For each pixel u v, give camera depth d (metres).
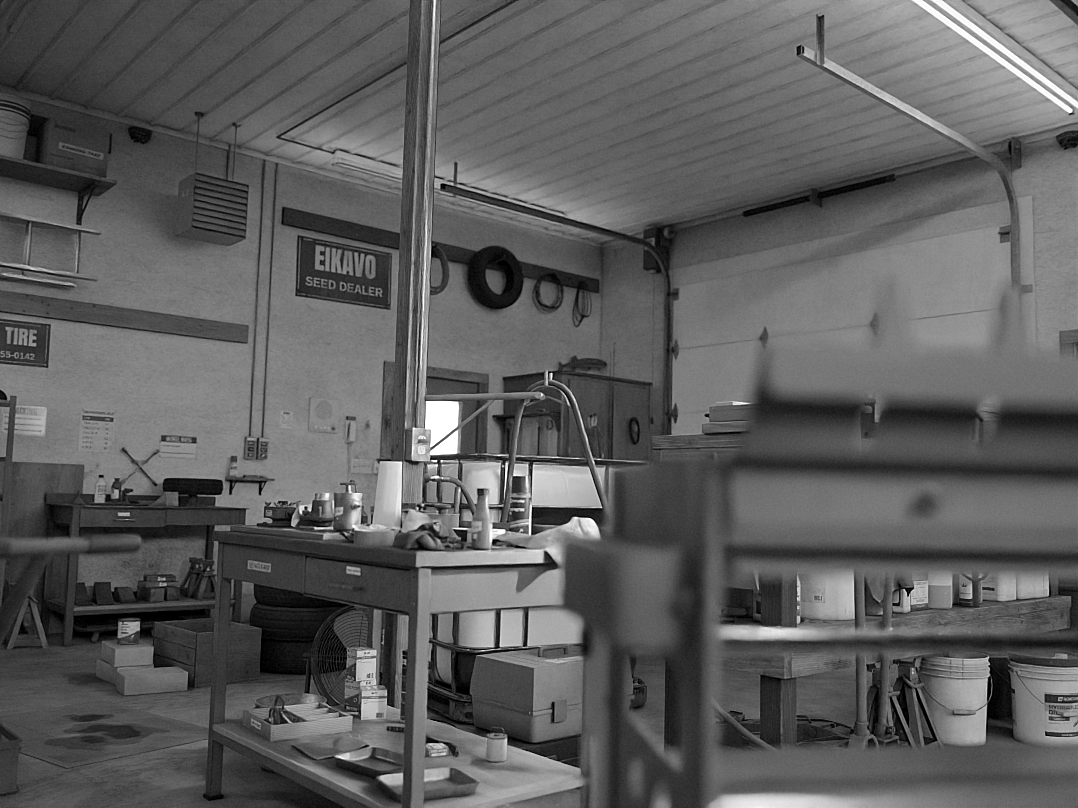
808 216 8.270
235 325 7.436
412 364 3.648
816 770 0.983
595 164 7.770
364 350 8.219
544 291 9.600
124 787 3.203
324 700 3.586
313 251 7.947
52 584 6.512
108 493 6.793
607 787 0.922
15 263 6.255
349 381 8.108
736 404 3.413
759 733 3.597
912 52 5.687
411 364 3.645
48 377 6.574
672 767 0.718
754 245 8.677
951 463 0.634
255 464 7.524
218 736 3.087
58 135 6.355
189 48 5.882
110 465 6.812
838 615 3.532
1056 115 6.525
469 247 9.014
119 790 3.169
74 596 6.028
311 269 7.926
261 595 5.393
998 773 1.005
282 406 7.699
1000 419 0.623
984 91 6.146
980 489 0.656
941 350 0.590
